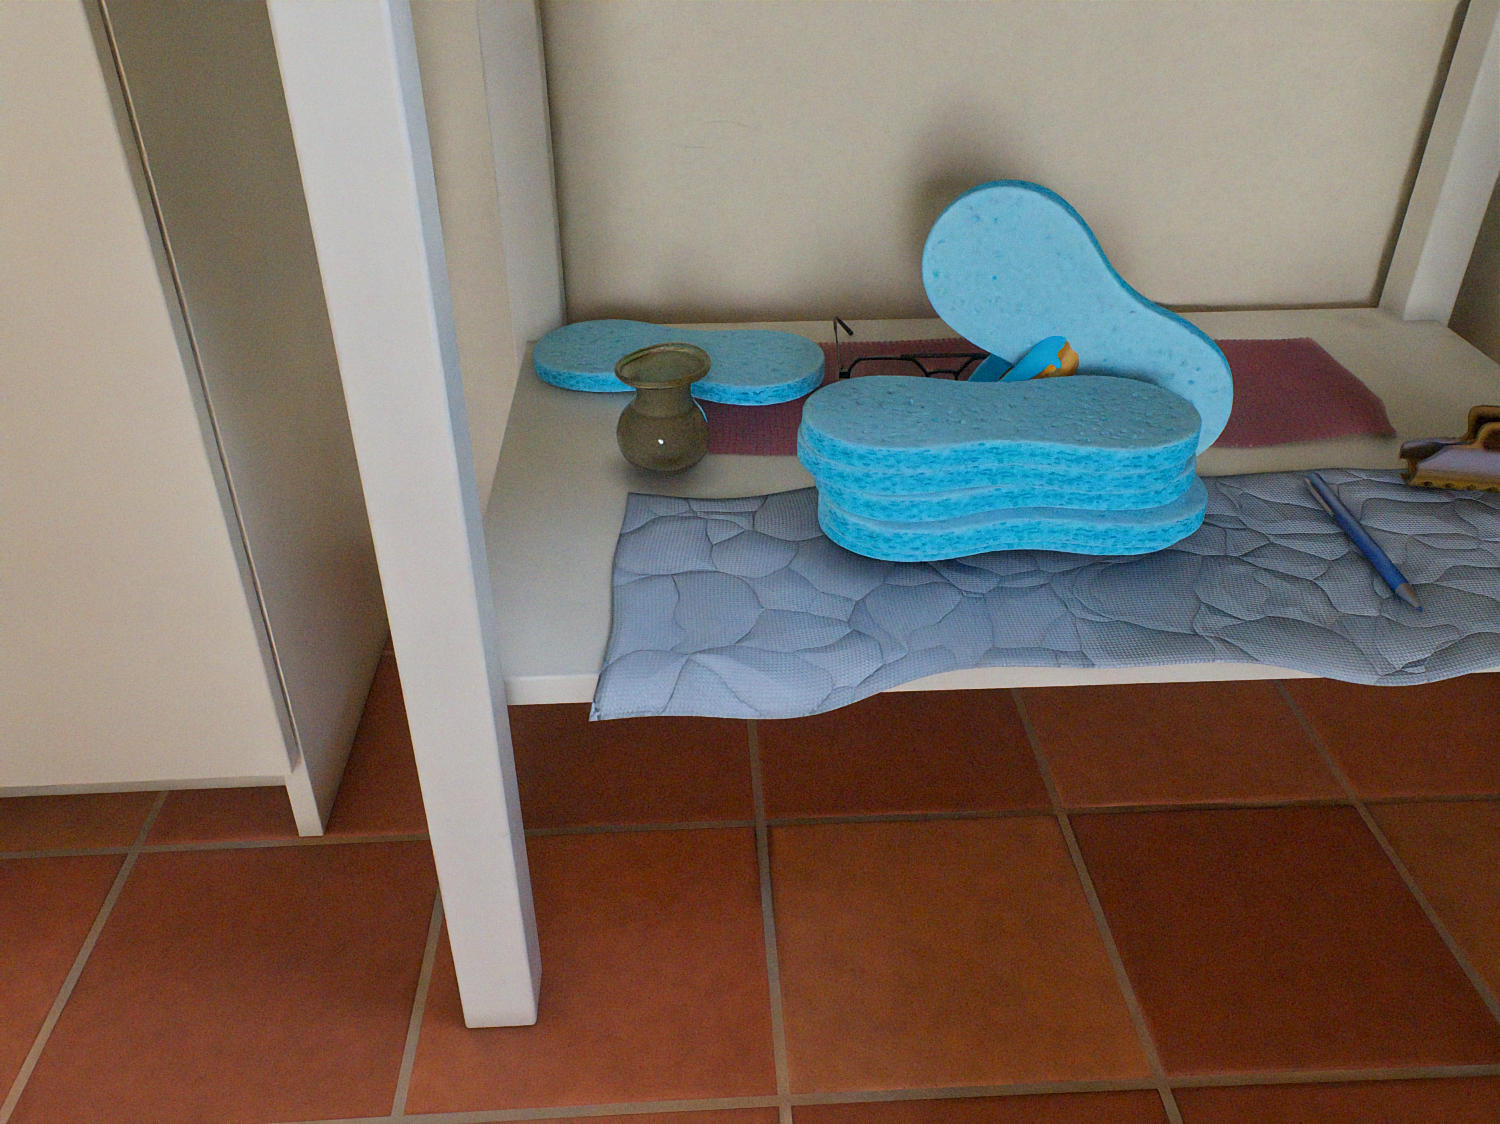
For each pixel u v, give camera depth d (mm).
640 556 709
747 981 730
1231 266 1040
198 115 651
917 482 667
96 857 813
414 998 722
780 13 914
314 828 823
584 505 762
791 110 951
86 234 585
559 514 752
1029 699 947
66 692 727
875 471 662
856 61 935
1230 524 741
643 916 770
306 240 829
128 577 687
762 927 764
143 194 585
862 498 675
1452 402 882
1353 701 947
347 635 896
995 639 643
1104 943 756
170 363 621
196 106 649
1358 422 856
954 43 932
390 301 469
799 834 829
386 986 727
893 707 939
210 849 820
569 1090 671
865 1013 712
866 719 927
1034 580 691
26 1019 710
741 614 663
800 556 711
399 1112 662
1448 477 757
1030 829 833
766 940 757
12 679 720
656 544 720
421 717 578
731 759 890
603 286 1018
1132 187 999
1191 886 792
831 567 701
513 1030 702
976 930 762
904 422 680
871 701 945
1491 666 628
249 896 784
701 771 880
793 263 1017
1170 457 659
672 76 933
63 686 725
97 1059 688
